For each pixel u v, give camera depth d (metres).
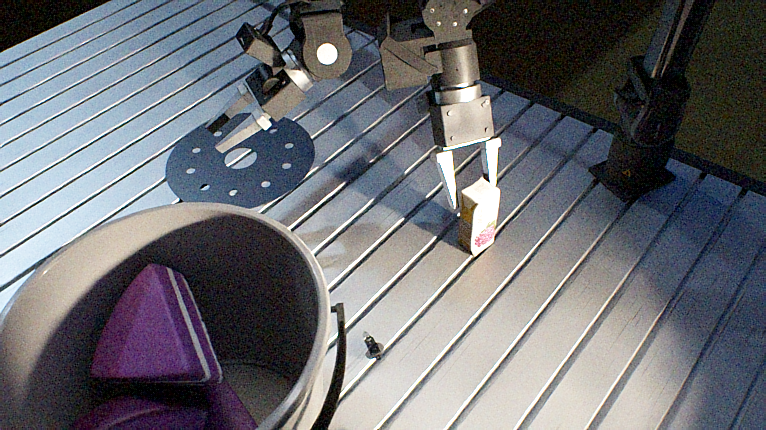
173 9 1.384
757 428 0.685
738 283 0.817
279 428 0.461
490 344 0.772
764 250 0.867
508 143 1.026
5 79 1.225
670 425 0.693
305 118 1.097
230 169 1.012
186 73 1.210
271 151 1.038
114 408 0.579
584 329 0.781
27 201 0.986
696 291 0.812
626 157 0.897
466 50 0.758
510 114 1.078
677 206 0.920
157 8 1.390
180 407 0.581
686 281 0.838
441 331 0.788
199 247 0.643
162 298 0.593
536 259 0.860
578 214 0.913
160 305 0.590
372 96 1.144
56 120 1.126
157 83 1.191
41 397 0.560
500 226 0.906
